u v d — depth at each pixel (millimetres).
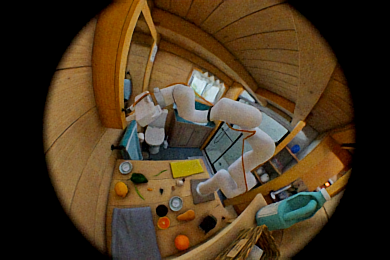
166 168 565
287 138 617
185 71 1170
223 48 515
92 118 170
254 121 213
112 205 203
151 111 213
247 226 136
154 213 290
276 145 736
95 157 190
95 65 100
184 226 290
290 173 513
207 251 71
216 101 1922
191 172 625
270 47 241
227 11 148
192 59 1029
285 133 675
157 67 965
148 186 398
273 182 648
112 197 229
